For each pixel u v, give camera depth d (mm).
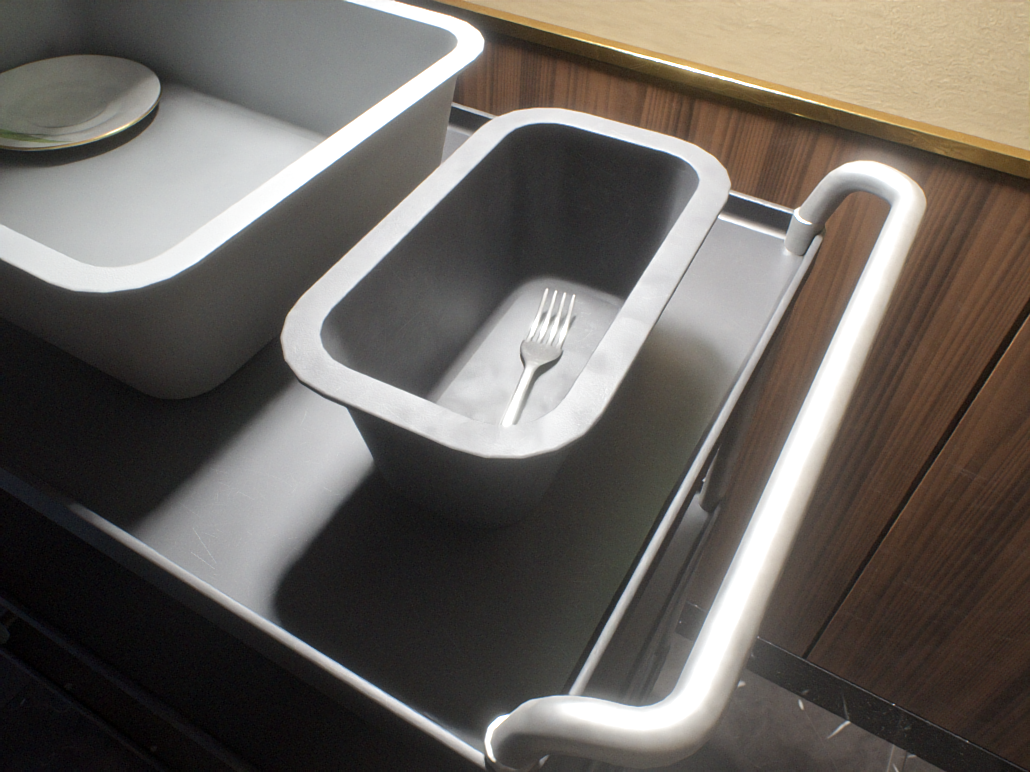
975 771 1184
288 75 739
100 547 473
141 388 532
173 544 466
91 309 467
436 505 469
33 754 1212
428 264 501
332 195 552
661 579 859
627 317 425
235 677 778
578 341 581
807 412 428
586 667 399
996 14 618
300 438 521
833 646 1174
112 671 757
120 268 429
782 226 674
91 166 720
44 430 521
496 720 373
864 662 1161
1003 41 626
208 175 714
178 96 807
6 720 1245
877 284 497
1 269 501
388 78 686
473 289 560
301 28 704
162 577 444
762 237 676
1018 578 925
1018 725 1079
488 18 821
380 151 580
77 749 1218
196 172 717
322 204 547
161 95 808
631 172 556
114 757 1211
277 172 720
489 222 557
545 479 454
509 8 821
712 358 578
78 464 504
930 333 793
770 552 368
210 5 742
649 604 839
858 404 888
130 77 802
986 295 741
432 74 582
